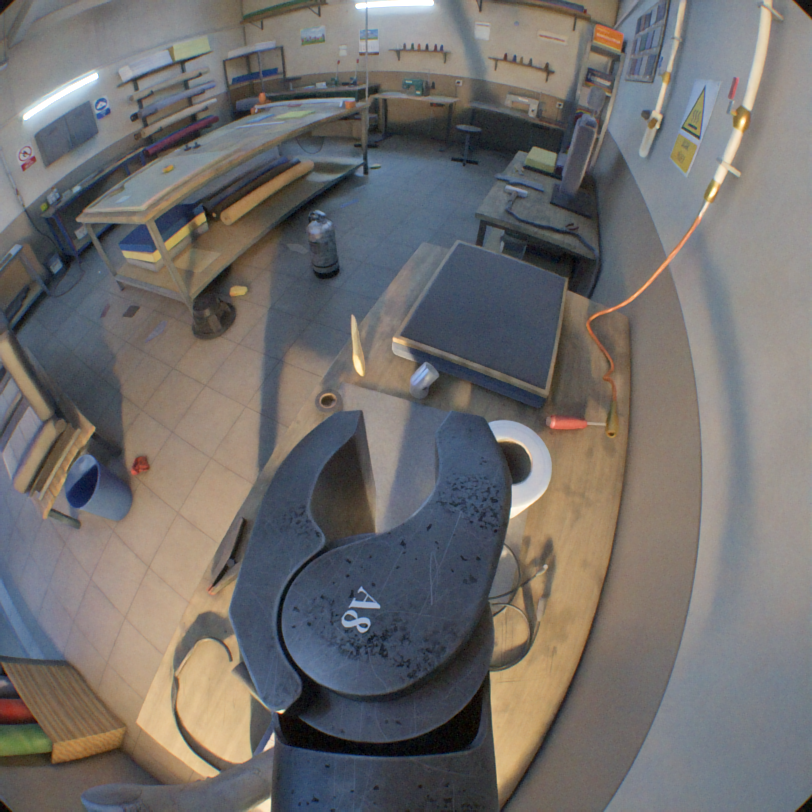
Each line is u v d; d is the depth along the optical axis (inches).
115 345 75.50
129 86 79.74
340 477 5.11
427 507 3.83
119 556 47.98
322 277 85.90
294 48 124.48
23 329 83.06
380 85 140.33
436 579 3.07
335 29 109.99
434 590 2.98
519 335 29.45
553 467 25.54
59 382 68.69
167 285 77.35
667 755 5.73
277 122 83.78
